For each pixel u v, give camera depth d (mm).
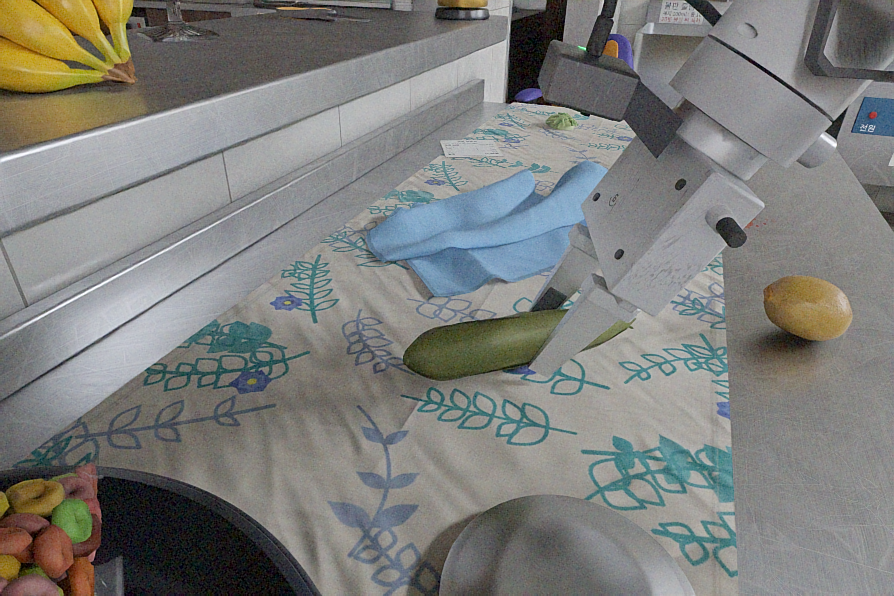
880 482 305
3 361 345
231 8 2969
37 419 337
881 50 248
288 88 481
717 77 271
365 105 726
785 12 251
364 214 607
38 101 384
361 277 488
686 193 275
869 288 487
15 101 383
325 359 389
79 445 318
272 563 215
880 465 315
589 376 377
